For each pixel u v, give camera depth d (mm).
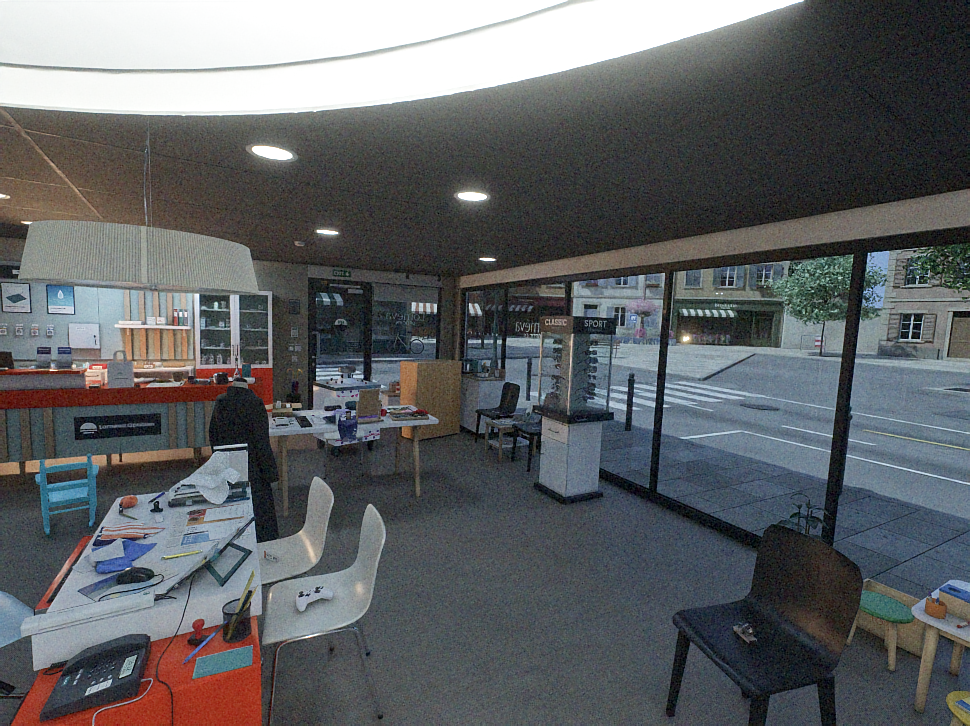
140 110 150
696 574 3130
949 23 1189
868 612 2327
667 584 2993
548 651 2335
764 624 1903
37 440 4219
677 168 2325
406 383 6377
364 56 134
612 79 1518
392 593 2780
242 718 1324
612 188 2698
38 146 2354
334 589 2045
